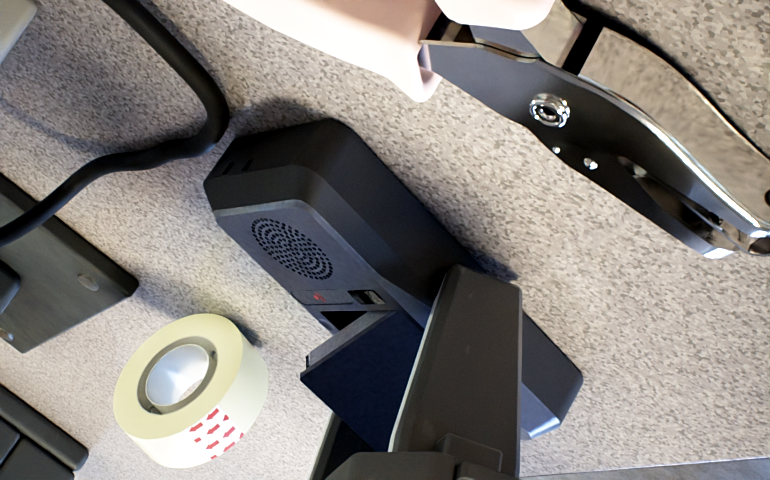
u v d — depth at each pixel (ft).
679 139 0.876
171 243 1.614
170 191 1.494
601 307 1.195
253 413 1.660
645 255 1.092
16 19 1.287
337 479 1.113
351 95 1.136
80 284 1.830
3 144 1.649
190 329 1.728
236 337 1.676
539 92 0.897
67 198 1.510
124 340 2.020
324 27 0.938
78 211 1.694
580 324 1.239
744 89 0.876
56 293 1.919
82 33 1.307
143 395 1.715
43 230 1.740
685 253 1.059
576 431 1.427
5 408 2.668
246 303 1.639
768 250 0.939
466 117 1.071
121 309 1.912
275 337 1.678
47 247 1.781
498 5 0.828
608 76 0.869
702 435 1.284
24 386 2.595
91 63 1.347
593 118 0.892
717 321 1.112
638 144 0.891
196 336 1.715
